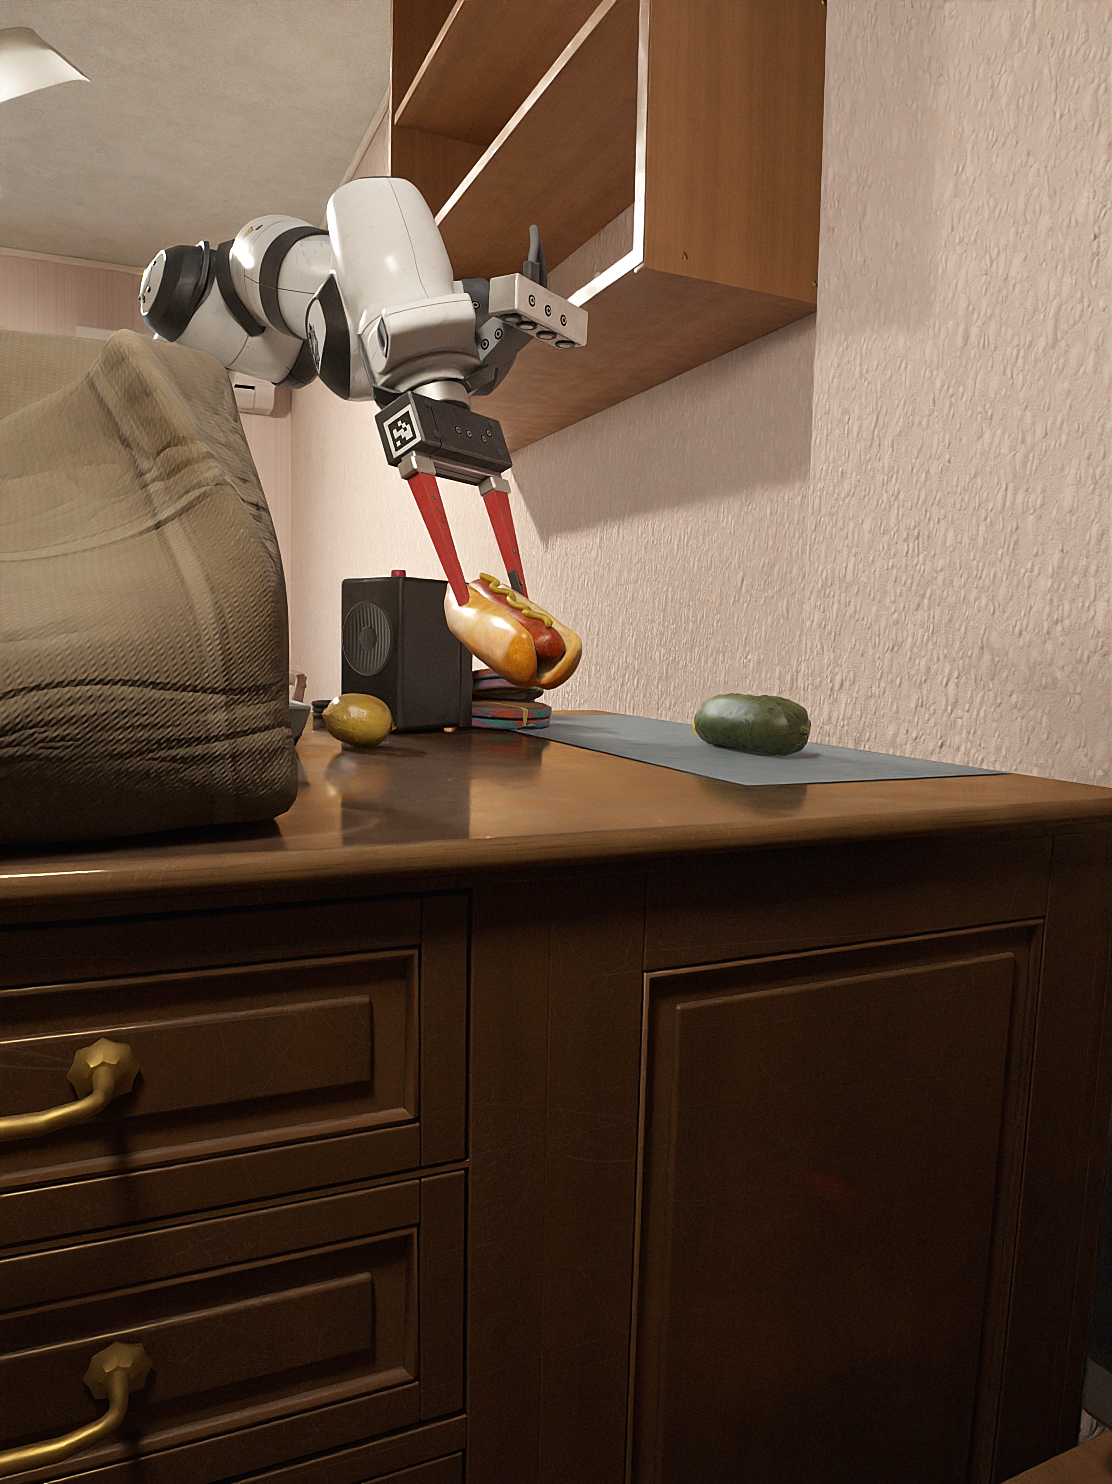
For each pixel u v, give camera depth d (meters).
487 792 0.567
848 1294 0.573
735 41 0.978
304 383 1.178
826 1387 0.574
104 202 3.486
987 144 0.738
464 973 0.448
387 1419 0.455
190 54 2.580
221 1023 0.407
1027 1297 0.640
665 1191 0.515
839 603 0.911
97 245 3.877
